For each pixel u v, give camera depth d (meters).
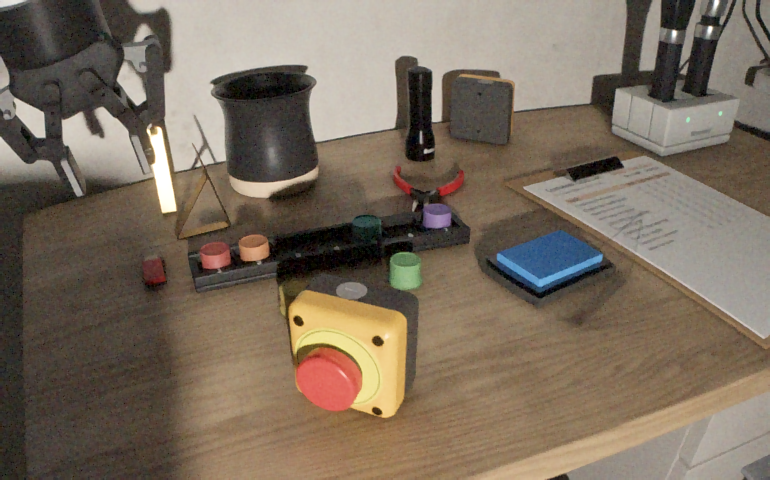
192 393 0.472
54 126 0.446
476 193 0.641
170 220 0.679
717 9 0.599
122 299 0.578
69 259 0.649
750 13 0.778
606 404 0.404
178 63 0.700
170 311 0.552
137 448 0.439
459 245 0.569
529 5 0.724
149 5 0.649
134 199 0.734
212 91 0.647
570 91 0.818
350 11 0.697
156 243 0.645
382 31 0.720
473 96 0.706
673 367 0.419
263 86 0.684
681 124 0.648
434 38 0.737
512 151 0.713
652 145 0.678
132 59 0.427
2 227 0.778
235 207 0.680
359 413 0.433
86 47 0.393
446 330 0.483
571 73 0.799
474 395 0.429
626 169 0.645
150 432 0.449
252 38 0.698
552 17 0.739
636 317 0.464
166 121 0.742
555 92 0.815
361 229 0.562
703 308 0.461
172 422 0.453
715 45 0.627
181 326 0.534
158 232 0.663
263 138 0.640
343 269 0.563
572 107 0.815
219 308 0.545
